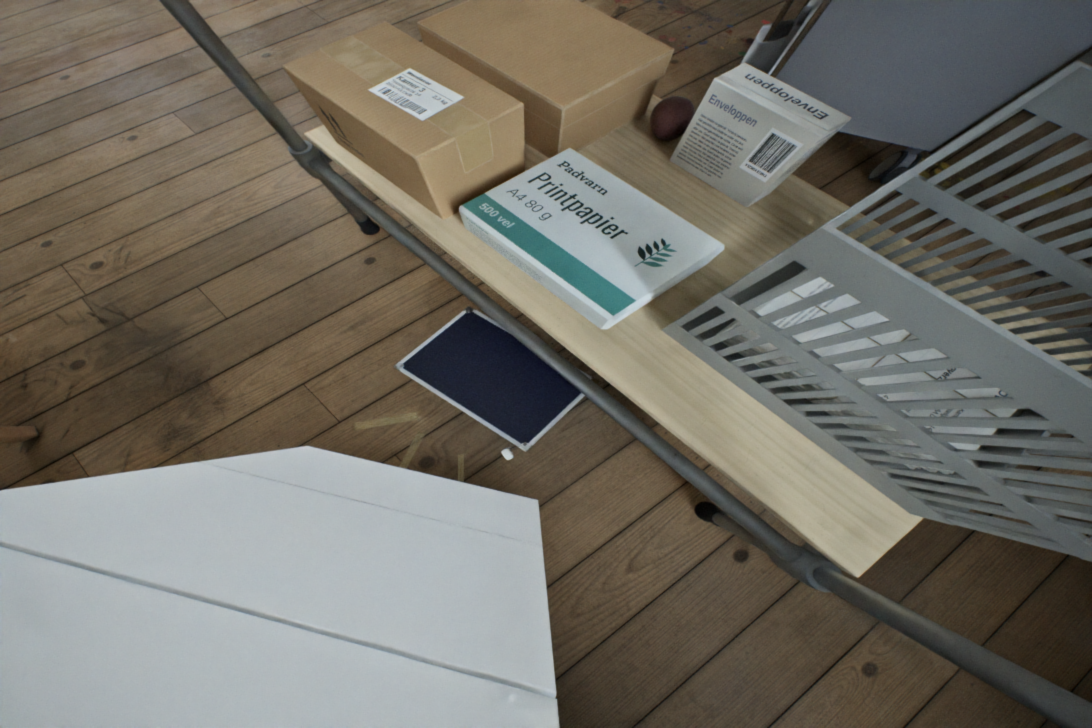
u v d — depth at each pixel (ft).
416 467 1.838
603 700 1.533
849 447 1.045
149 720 0.351
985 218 0.969
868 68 1.820
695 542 1.724
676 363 1.246
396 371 2.001
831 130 1.088
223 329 2.086
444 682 0.475
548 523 1.753
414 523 1.013
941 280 1.169
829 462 1.140
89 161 2.491
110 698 0.363
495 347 1.674
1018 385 0.558
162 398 1.958
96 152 2.517
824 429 1.055
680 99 1.382
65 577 0.516
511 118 1.181
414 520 1.036
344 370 2.004
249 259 2.235
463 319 1.720
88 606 0.473
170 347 2.052
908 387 0.715
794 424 1.152
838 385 0.853
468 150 1.188
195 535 0.702
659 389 1.217
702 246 1.209
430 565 0.788
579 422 1.908
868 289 0.606
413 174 1.221
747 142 1.245
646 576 1.680
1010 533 0.853
